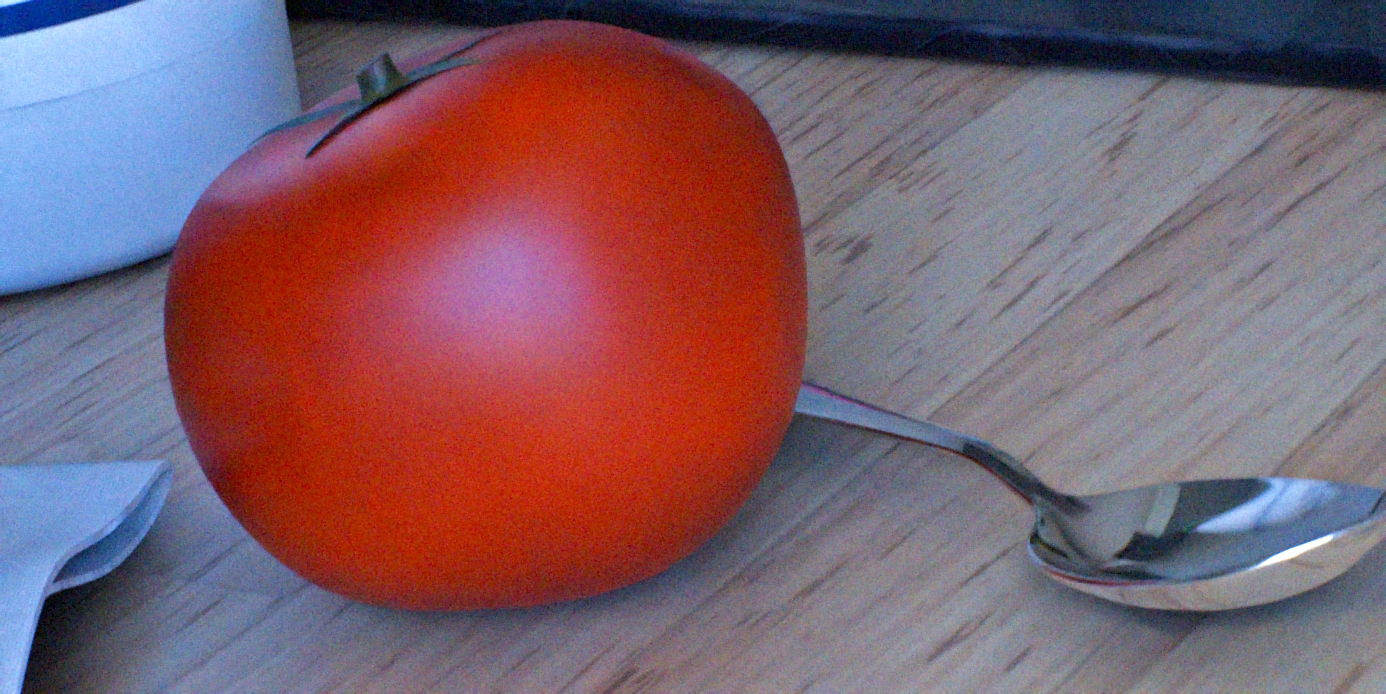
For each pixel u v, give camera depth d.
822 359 0.440
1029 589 0.377
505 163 0.354
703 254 0.358
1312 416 0.408
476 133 0.356
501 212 0.352
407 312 0.353
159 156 0.490
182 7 0.489
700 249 0.358
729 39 0.555
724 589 0.385
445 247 0.352
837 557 0.389
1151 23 0.523
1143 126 0.503
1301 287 0.443
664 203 0.357
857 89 0.531
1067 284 0.453
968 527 0.392
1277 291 0.443
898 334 0.444
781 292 0.368
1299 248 0.455
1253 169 0.483
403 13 0.584
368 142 0.362
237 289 0.361
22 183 0.482
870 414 0.405
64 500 0.406
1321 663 0.355
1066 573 0.361
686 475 0.362
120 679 0.381
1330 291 0.441
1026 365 0.431
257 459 0.364
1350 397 0.412
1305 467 0.396
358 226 0.356
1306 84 0.511
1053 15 0.532
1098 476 0.400
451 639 0.382
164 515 0.419
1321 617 0.364
